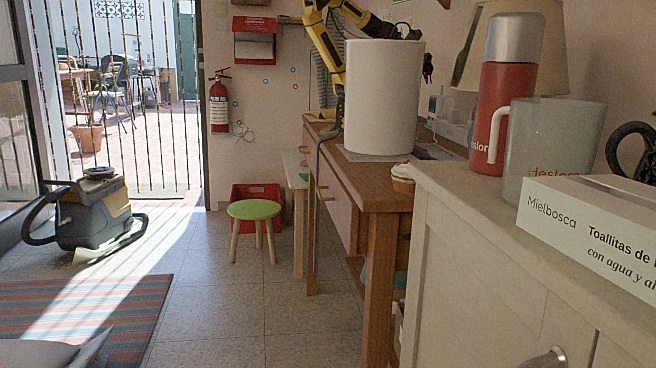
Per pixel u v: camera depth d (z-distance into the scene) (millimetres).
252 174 2936
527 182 424
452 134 1312
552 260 368
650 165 484
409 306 733
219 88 2646
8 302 1849
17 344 1294
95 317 1764
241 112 2813
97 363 1414
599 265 346
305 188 1954
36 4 2887
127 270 2147
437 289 637
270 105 2826
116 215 2459
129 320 1745
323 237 2597
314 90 2839
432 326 657
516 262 406
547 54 760
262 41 2641
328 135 1294
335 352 1604
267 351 1598
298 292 1994
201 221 2782
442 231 597
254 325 1746
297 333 1704
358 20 1291
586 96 926
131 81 7906
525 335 428
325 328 1740
